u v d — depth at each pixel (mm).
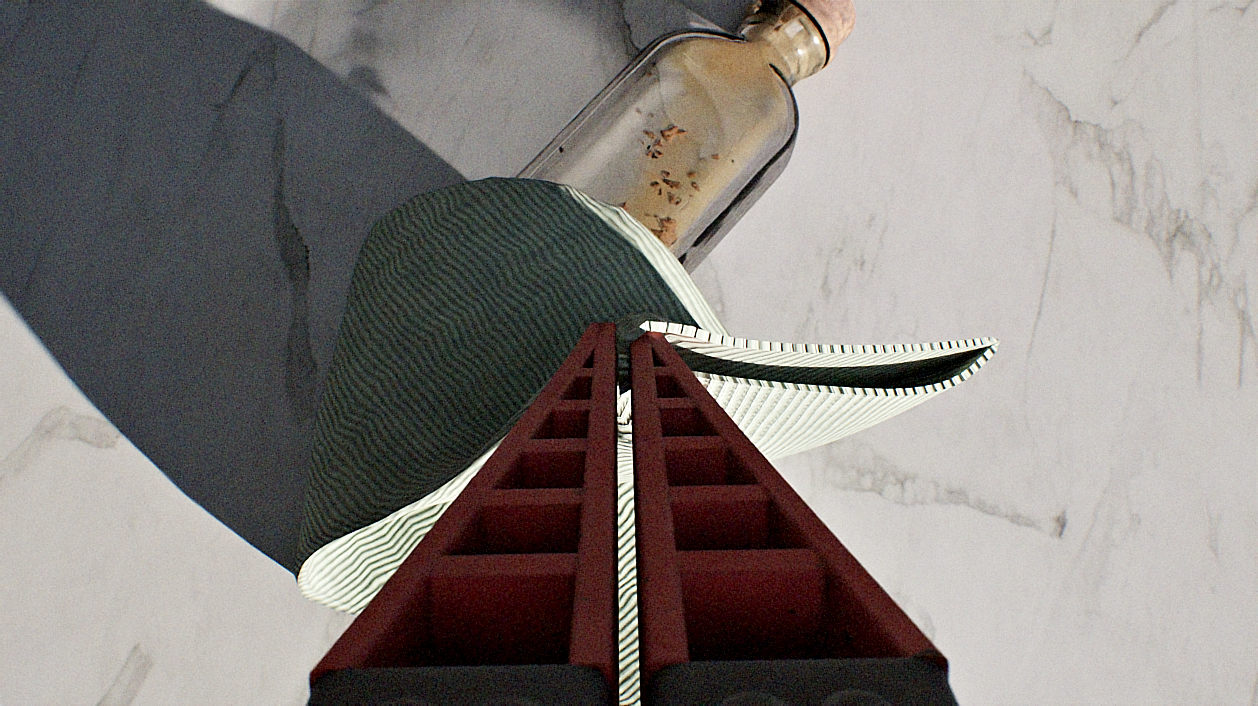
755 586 84
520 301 249
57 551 270
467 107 308
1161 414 272
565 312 249
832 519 267
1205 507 264
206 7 323
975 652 255
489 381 245
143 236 298
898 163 298
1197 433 270
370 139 306
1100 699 251
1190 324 280
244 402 282
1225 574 259
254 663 260
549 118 306
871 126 302
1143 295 283
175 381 284
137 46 319
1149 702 250
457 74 312
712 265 290
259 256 295
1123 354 278
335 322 288
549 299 249
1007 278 286
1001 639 256
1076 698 251
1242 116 299
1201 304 282
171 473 276
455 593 84
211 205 301
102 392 284
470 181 271
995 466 269
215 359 286
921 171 297
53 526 272
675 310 258
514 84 310
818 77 308
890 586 261
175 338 288
